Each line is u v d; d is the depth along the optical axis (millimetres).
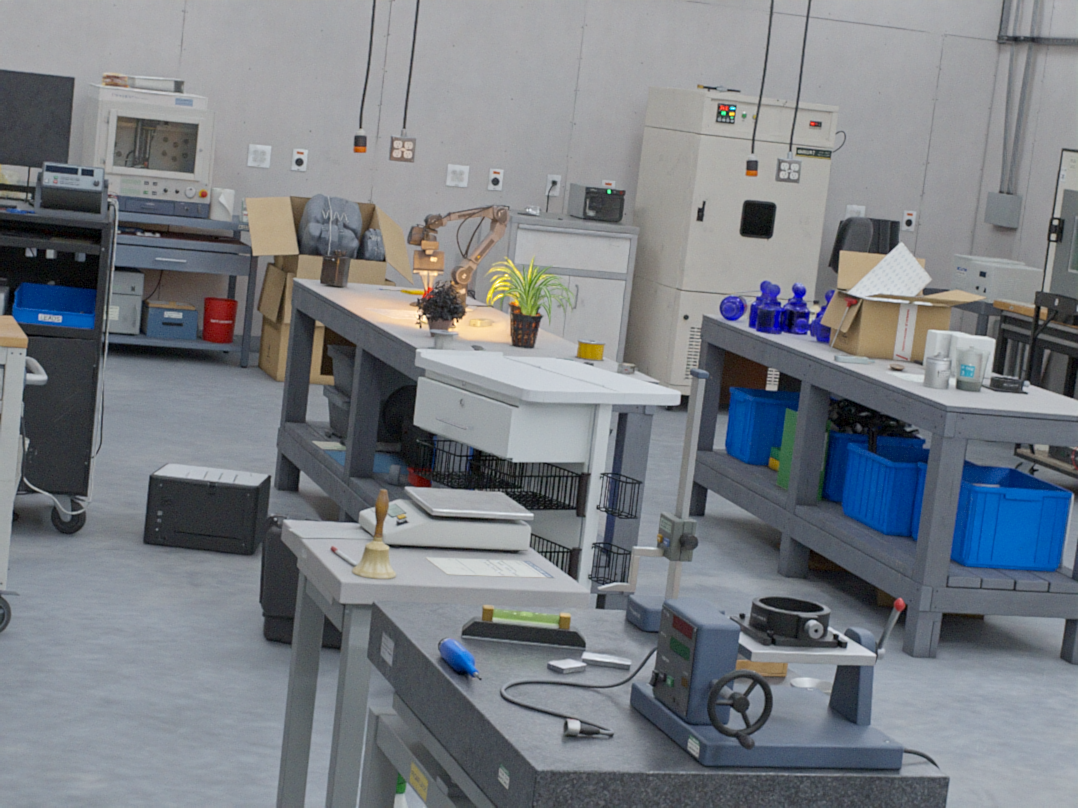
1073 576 8153
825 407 8997
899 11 14896
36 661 6656
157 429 10847
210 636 7161
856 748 3221
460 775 3427
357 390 8493
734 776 3147
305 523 4697
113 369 12624
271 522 6988
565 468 6466
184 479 8323
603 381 6514
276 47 13740
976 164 15238
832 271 15056
